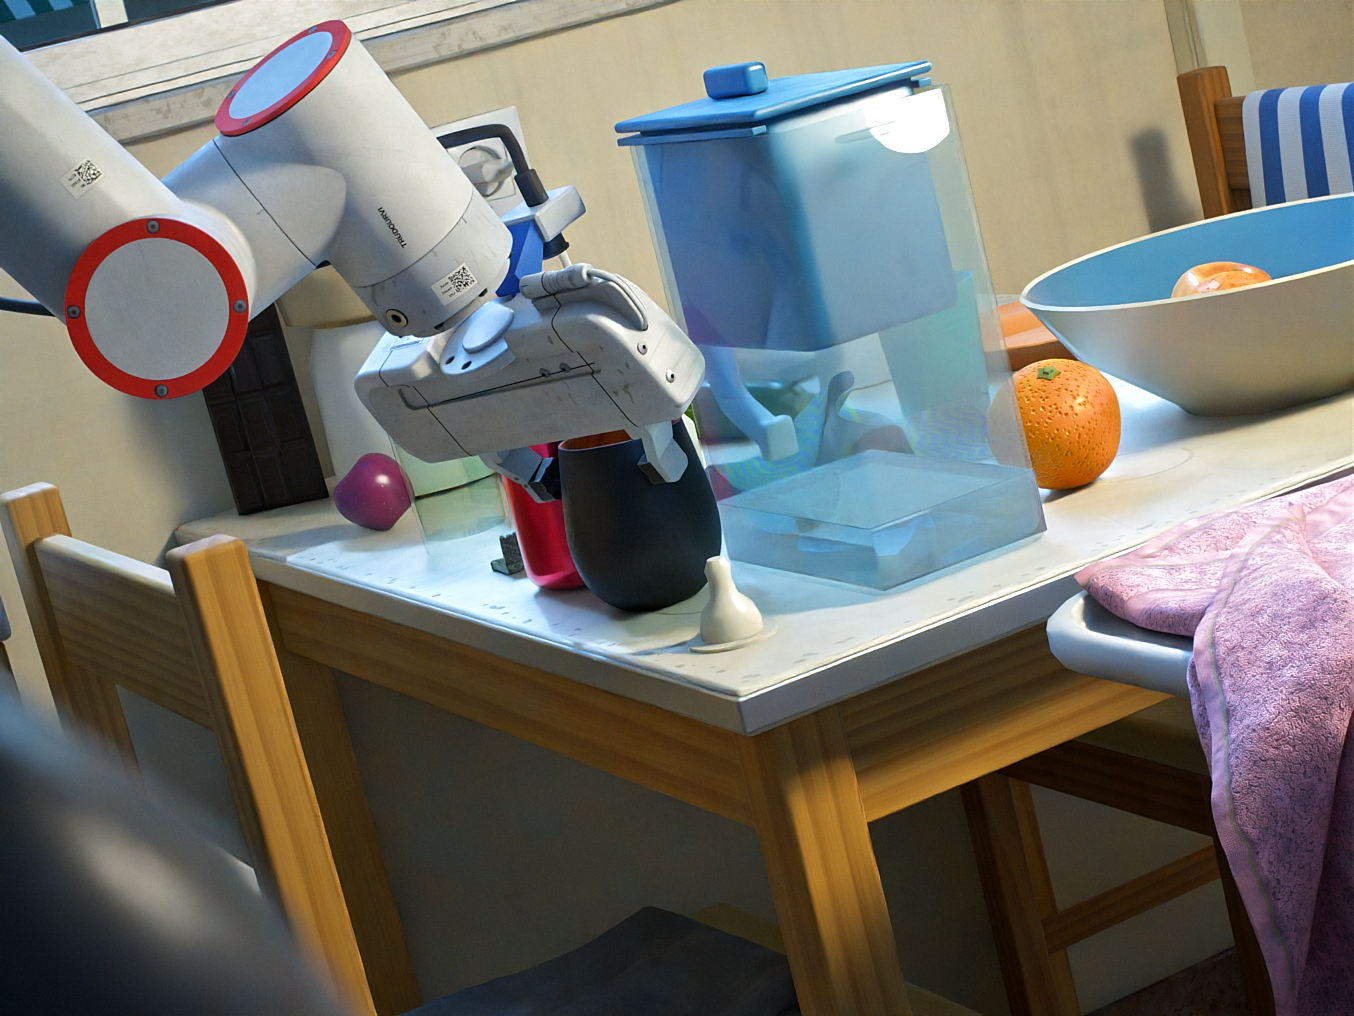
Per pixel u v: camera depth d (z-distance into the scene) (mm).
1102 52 2428
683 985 1675
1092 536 1414
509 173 2119
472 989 1745
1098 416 1486
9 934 60
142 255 1220
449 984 2223
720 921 1814
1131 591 1284
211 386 2038
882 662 1327
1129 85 2443
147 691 1456
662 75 2241
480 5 2230
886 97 1392
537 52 2191
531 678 1626
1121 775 2072
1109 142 2439
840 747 1356
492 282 1389
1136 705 1447
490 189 2179
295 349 2122
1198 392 1581
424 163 1353
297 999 67
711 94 1480
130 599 1427
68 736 72
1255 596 1161
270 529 1980
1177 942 2544
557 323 1370
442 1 2216
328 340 1947
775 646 1355
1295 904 1088
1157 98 2458
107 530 2068
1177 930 2543
